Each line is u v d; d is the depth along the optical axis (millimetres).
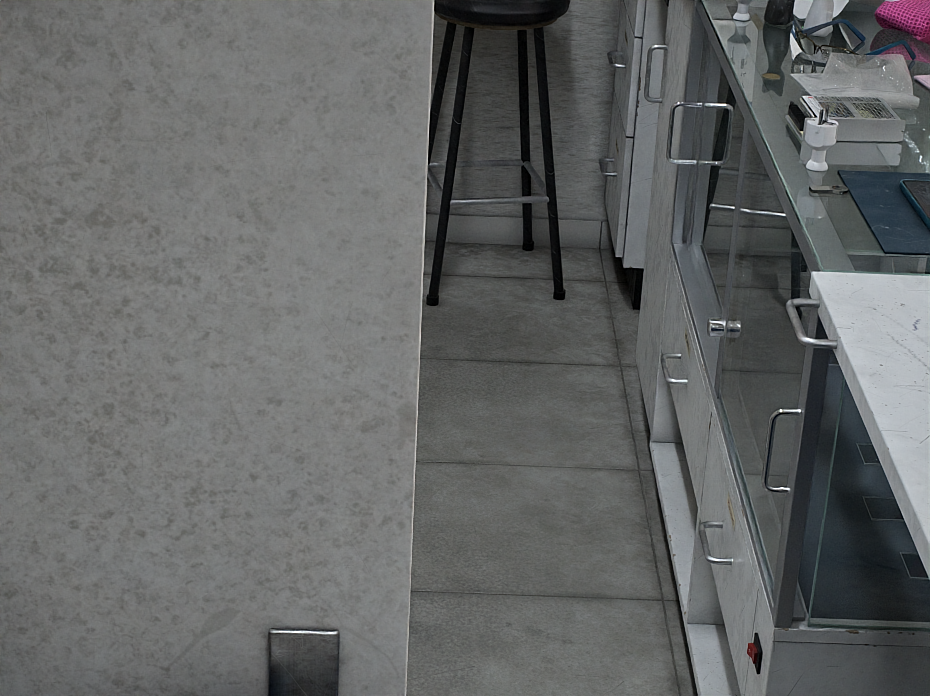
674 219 3265
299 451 1089
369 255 1039
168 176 1017
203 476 1095
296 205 1025
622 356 4051
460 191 4541
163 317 1052
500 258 4511
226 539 1113
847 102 2469
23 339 1056
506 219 4564
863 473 2573
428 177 4323
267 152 1012
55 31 982
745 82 2659
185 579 1124
